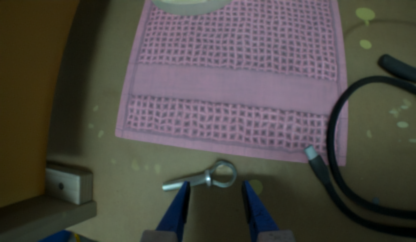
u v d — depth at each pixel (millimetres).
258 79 162
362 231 131
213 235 152
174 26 182
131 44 190
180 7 168
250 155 154
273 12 169
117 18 199
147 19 189
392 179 133
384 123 141
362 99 148
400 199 130
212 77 168
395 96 142
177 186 152
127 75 182
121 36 194
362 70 151
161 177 166
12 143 97
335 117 140
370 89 147
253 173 155
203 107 166
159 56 180
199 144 162
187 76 172
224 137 159
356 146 143
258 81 162
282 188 149
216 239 151
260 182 153
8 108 94
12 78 95
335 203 134
